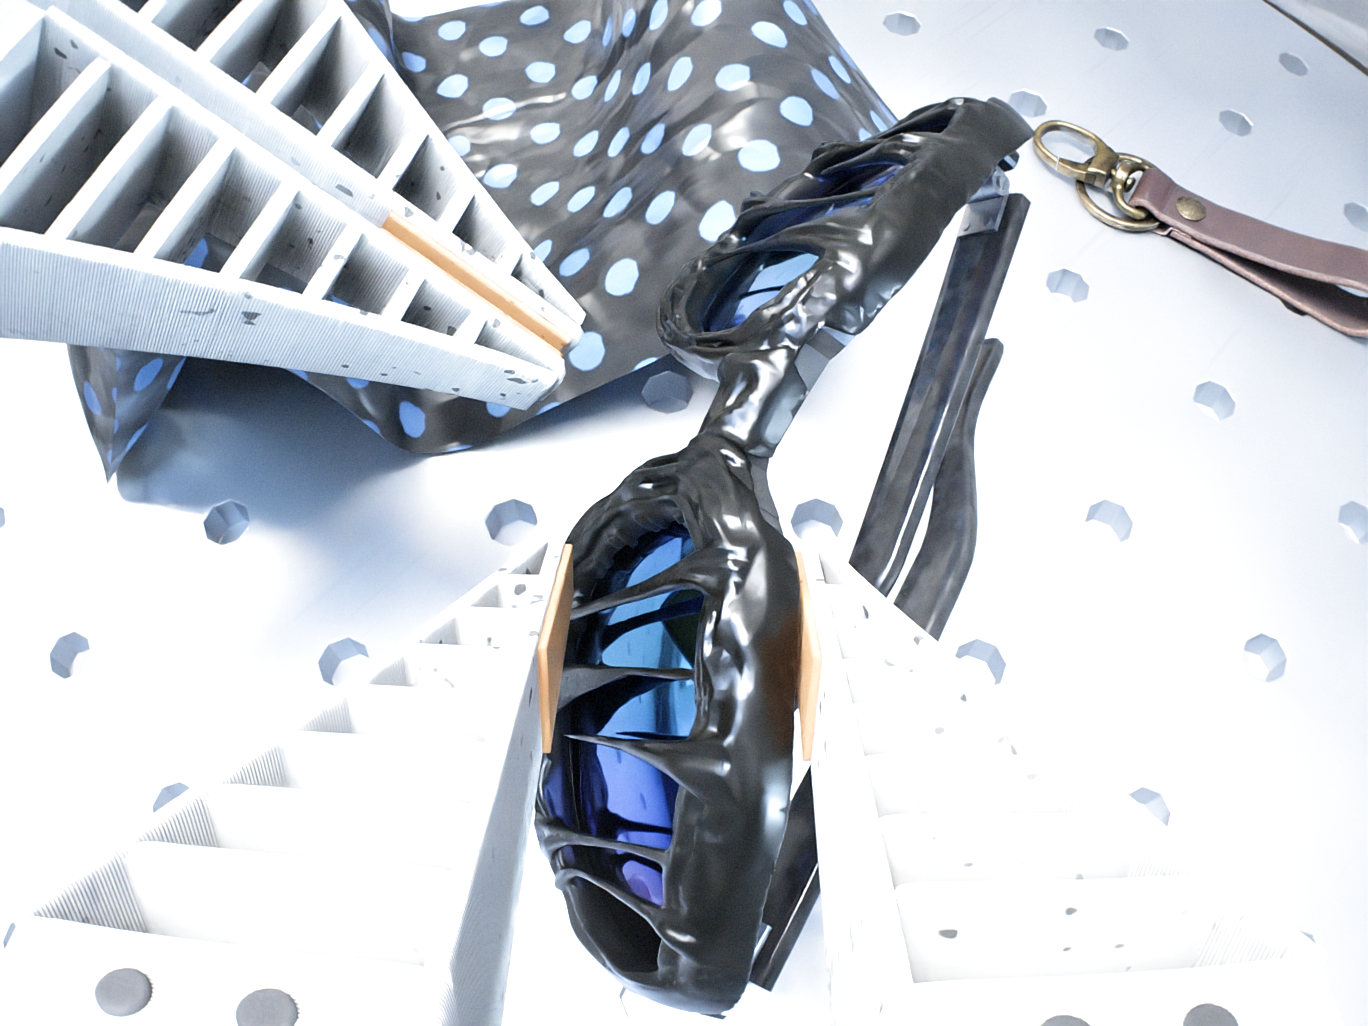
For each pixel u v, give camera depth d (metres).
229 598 0.276
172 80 0.130
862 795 0.100
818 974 0.235
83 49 0.120
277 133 0.134
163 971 0.076
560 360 0.149
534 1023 0.232
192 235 0.137
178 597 0.277
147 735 0.261
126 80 0.123
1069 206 0.325
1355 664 0.261
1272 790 0.248
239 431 0.297
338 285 0.147
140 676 0.268
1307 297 0.307
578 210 0.303
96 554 0.283
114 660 0.270
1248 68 0.355
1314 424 0.291
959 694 0.121
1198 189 0.329
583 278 0.282
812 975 0.235
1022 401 0.295
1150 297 0.310
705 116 0.276
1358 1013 0.223
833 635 0.128
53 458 0.296
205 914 0.091
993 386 0.298
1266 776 0.250
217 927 0.091
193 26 0.145
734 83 0.275
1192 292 0.311
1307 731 0.254
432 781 0.106
